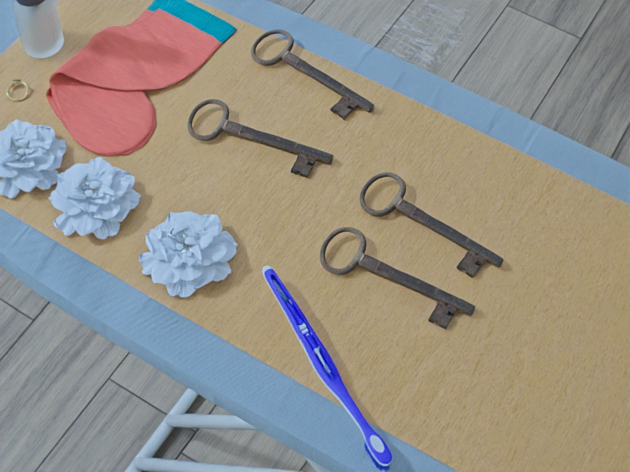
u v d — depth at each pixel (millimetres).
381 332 844
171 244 854
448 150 948
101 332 855
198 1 1048
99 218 884
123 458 1710
